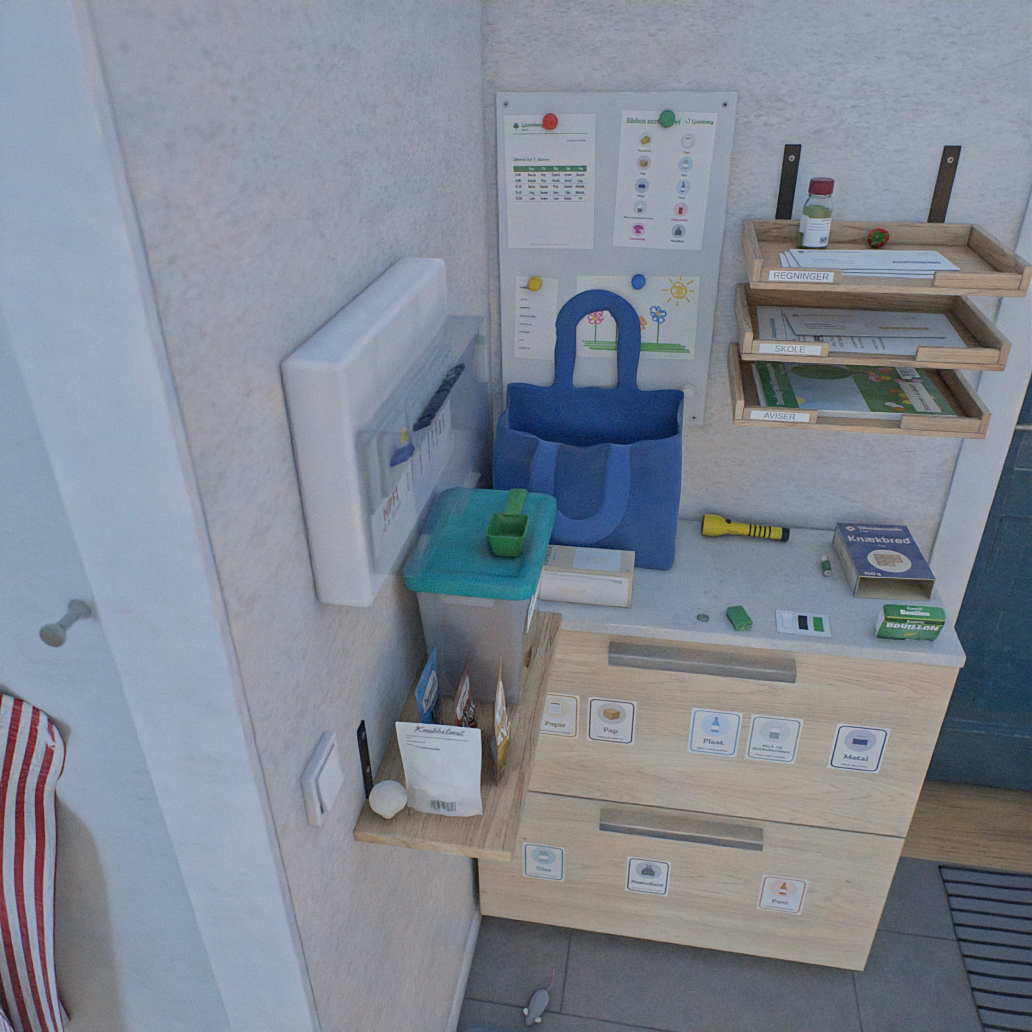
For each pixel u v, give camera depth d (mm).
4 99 481
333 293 831
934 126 1314
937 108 1301
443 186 1196
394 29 947
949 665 1352
